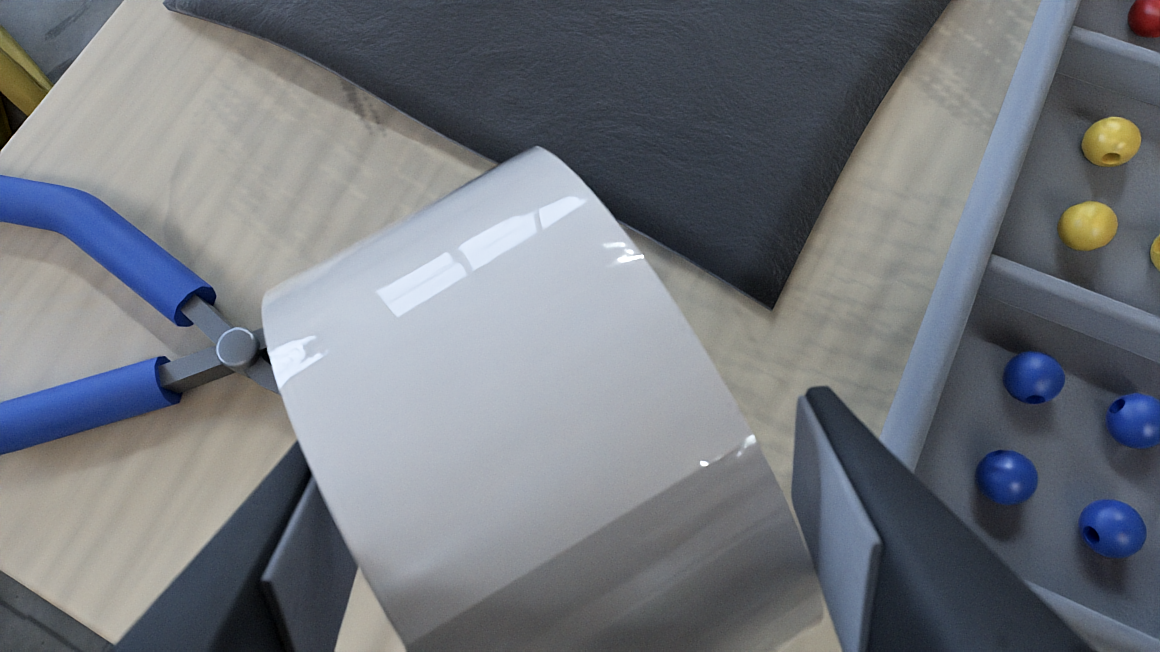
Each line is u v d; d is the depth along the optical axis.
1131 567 0.173
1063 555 0.174
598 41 0.222
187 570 0.087
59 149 0.224
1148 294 0.191
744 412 0.192
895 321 0.197
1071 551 0.174
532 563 0.096
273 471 0.103
